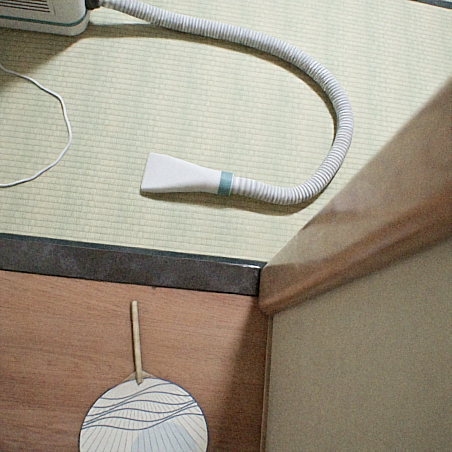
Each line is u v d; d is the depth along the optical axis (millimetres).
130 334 853
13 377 808
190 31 1126
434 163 286
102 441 793
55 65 1082
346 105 1098
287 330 754
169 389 829
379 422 383
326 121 1126
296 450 619
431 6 1277
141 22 1142
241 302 893
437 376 305
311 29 1198
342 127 1085
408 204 316
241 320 884
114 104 1071
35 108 1046
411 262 363
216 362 857
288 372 716
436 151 285
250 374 859
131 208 1007
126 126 1060
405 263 373
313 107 1133
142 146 1051
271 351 863
